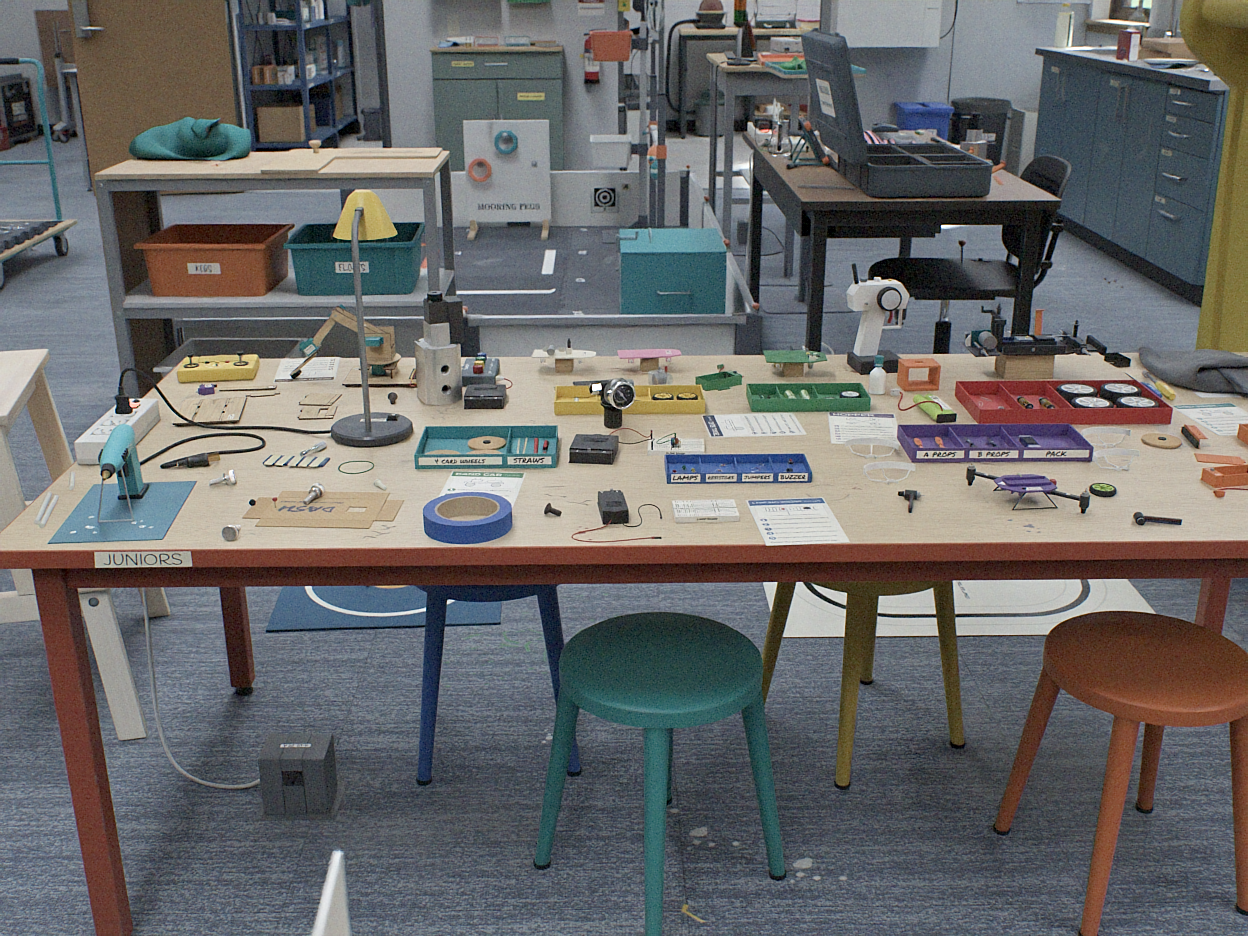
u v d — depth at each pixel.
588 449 1.897
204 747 2.411
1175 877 2.055
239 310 3.650
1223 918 1.966
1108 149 6.286
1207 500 1.762
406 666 2.688
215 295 3.696
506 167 6.874
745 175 6.828
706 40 10.584
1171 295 5.670
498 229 7.099
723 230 6.303
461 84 7.912
